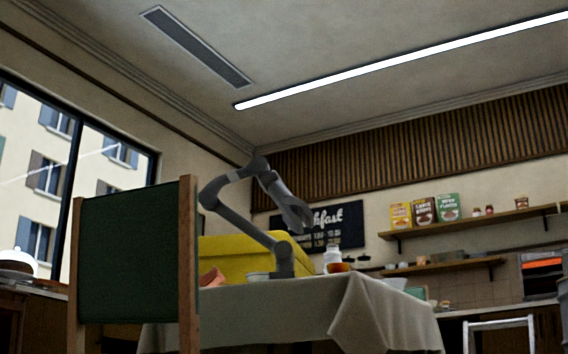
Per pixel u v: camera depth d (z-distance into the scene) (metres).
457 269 4.308
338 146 5.381
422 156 4.879
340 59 4.311
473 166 4.587
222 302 1.764
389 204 4.745
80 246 1.424
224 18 3.832
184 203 1.293
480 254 4.106
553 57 4.179
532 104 4.471
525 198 4.138
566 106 4.301
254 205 5.670
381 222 4.875
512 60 4.251
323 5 3.694
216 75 4.540
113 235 1.374
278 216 5.459
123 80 4.356
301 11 3.758
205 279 2.010
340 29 3.946
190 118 5.070
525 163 4.357
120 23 3.862
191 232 1.270
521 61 4.258
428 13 3.744
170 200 1.318
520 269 3.641
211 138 5.309
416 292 2.706
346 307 1.487
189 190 1.296
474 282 4.231
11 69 3.386
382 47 4.147
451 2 3.621
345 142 5.370
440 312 3.657
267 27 3.932
